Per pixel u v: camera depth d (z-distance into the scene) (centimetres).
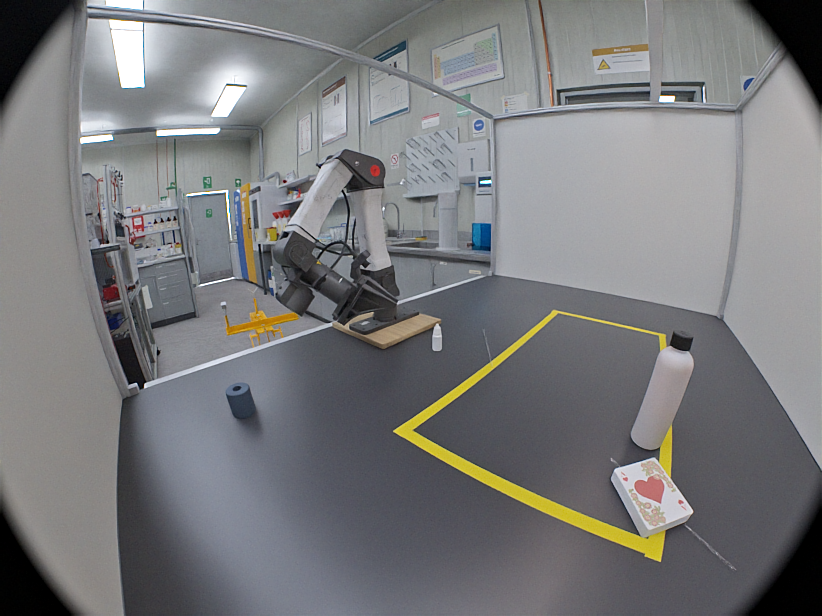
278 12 179.0
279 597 16.1
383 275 69.9
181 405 41.5
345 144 326.6
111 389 35.3
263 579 17.5
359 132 303.2
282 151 451.6
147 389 44.7
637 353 55.4
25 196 14.6
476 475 30.7
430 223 268.2
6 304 11.3
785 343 30.3
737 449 23.6
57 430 14.8
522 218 123.3
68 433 16.6
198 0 131.0
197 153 487.0
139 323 180.3
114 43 120.0
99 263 152.5
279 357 61.2
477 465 32.3
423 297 104.3
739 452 23.0
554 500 25.6
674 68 98.3
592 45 126.4
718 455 24.1
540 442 34.8
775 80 27.2
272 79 317.1
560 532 21.7
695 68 89.5
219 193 549.3
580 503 24.5
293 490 28.3
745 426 26.7
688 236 76.2
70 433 17.0
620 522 20.8
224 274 605.1
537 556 19.7
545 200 113.6
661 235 83.7
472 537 22.8
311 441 36.7
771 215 38.6
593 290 108.6
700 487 21.0
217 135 494.4
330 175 55.6
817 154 20.1
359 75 280.4
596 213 100.0
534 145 109.2
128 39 124.0
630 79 120.0
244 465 31.1
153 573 14.7
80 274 31.3
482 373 53.5
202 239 549.9
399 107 254.9
